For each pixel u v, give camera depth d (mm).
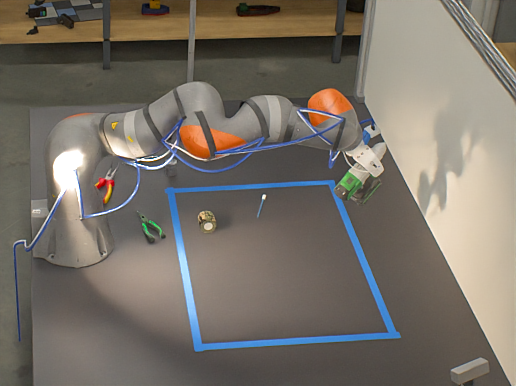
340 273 3390
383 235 3557
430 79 3537
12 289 4585
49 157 3228
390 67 3940
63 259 3384
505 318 3021
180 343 3113
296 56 6375
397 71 3863
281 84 6093
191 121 3085
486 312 3151
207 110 3089
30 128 4067
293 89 6049
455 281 3368
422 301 3286
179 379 2994
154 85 6057
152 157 3909
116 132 3186
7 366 4204
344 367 3045
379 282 3357
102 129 3237
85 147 3223
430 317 3226
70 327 3161
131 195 3361
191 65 4119
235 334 3149
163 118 3151
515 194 2926
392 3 3891
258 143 3113
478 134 3161
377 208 3682
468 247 3269
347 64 6304
